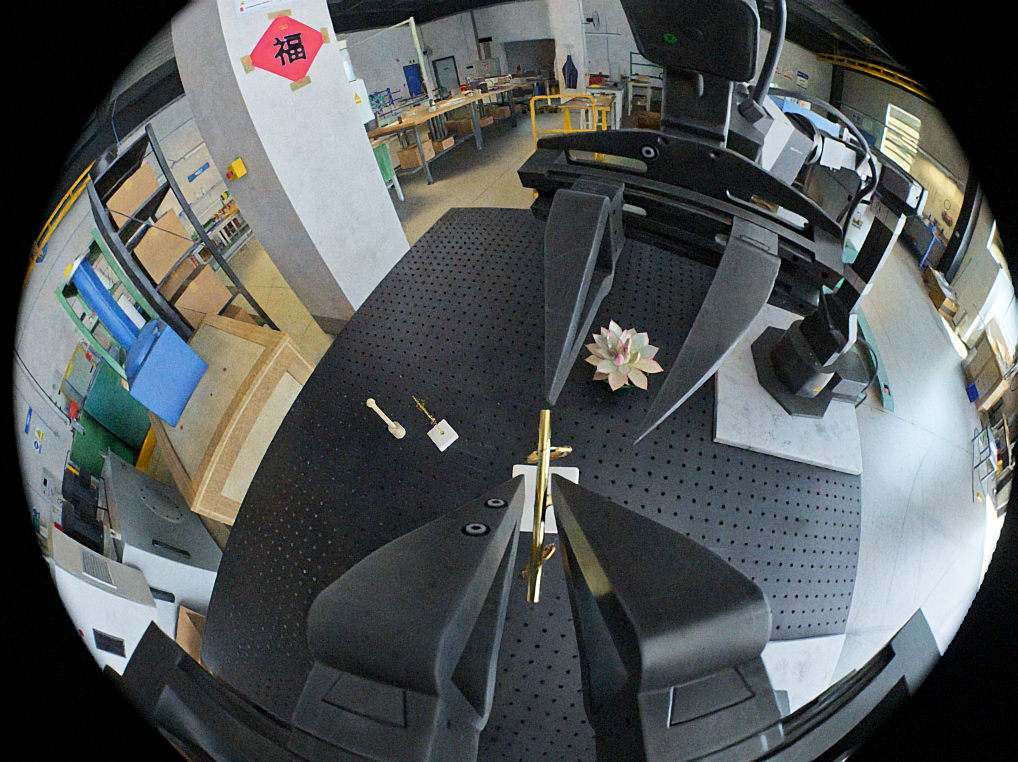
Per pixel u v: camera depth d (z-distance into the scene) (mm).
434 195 2974
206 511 631
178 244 922
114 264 542
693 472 413
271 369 876
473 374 556
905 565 513
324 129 925
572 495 78
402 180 3519
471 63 7070
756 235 83
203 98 406
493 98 6468
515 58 8644
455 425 506
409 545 50
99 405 945
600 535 54
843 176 1445
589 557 51
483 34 5923
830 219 69
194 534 911
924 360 1114
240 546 405
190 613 505
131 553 363
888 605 449
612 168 122
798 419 403
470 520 63
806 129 105
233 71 350
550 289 105
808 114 1607
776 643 226
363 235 1435
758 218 86
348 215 1290
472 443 485
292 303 2275
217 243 4122
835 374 383
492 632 57
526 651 311
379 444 502
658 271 653
